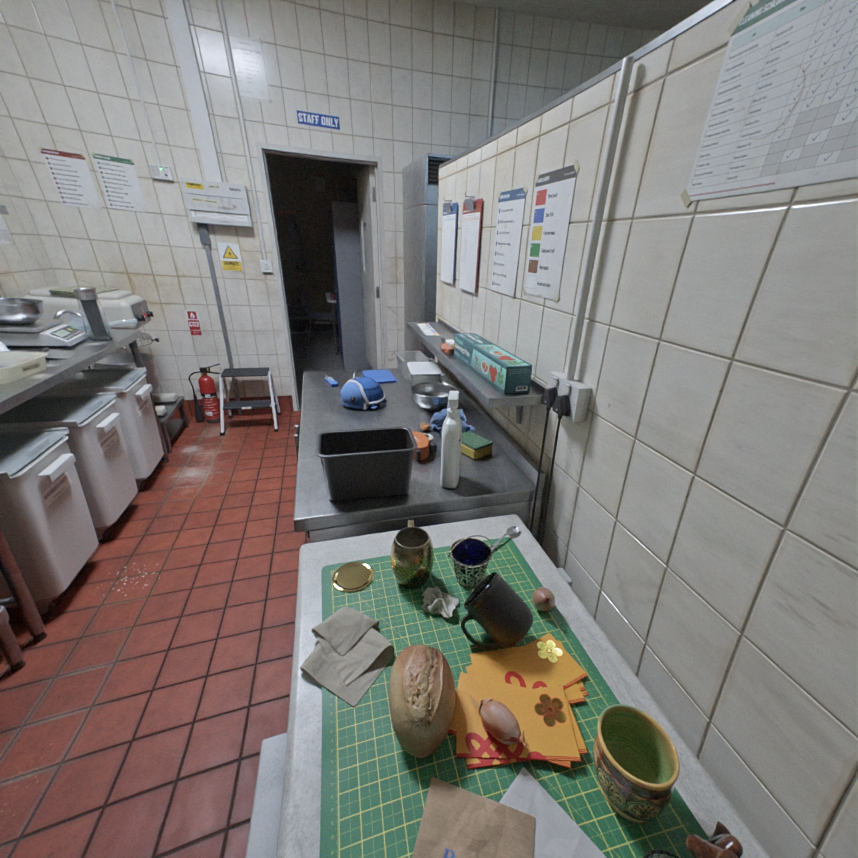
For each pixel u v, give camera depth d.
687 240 0.756
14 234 2.942
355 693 0.692
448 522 1.221
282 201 6.708
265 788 0.604
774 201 0.623
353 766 0.606
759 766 0.727
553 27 3.473
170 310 3.512
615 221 0.923
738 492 0.696
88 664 1.708
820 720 0.631
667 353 0.807
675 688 0.871
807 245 0.587
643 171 0.844
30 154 3.018
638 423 0.894
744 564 0.700
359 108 3.325
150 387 2.726
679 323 0.777
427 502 1.177
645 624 0.931
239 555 2.241
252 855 0.549
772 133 0.624
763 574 0.674
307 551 0.996
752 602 0.696
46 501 1.790
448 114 3.487
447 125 3.513
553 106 1.118
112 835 1.274
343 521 1.127
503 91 3.532
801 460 0.608
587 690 0.713
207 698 1.580
